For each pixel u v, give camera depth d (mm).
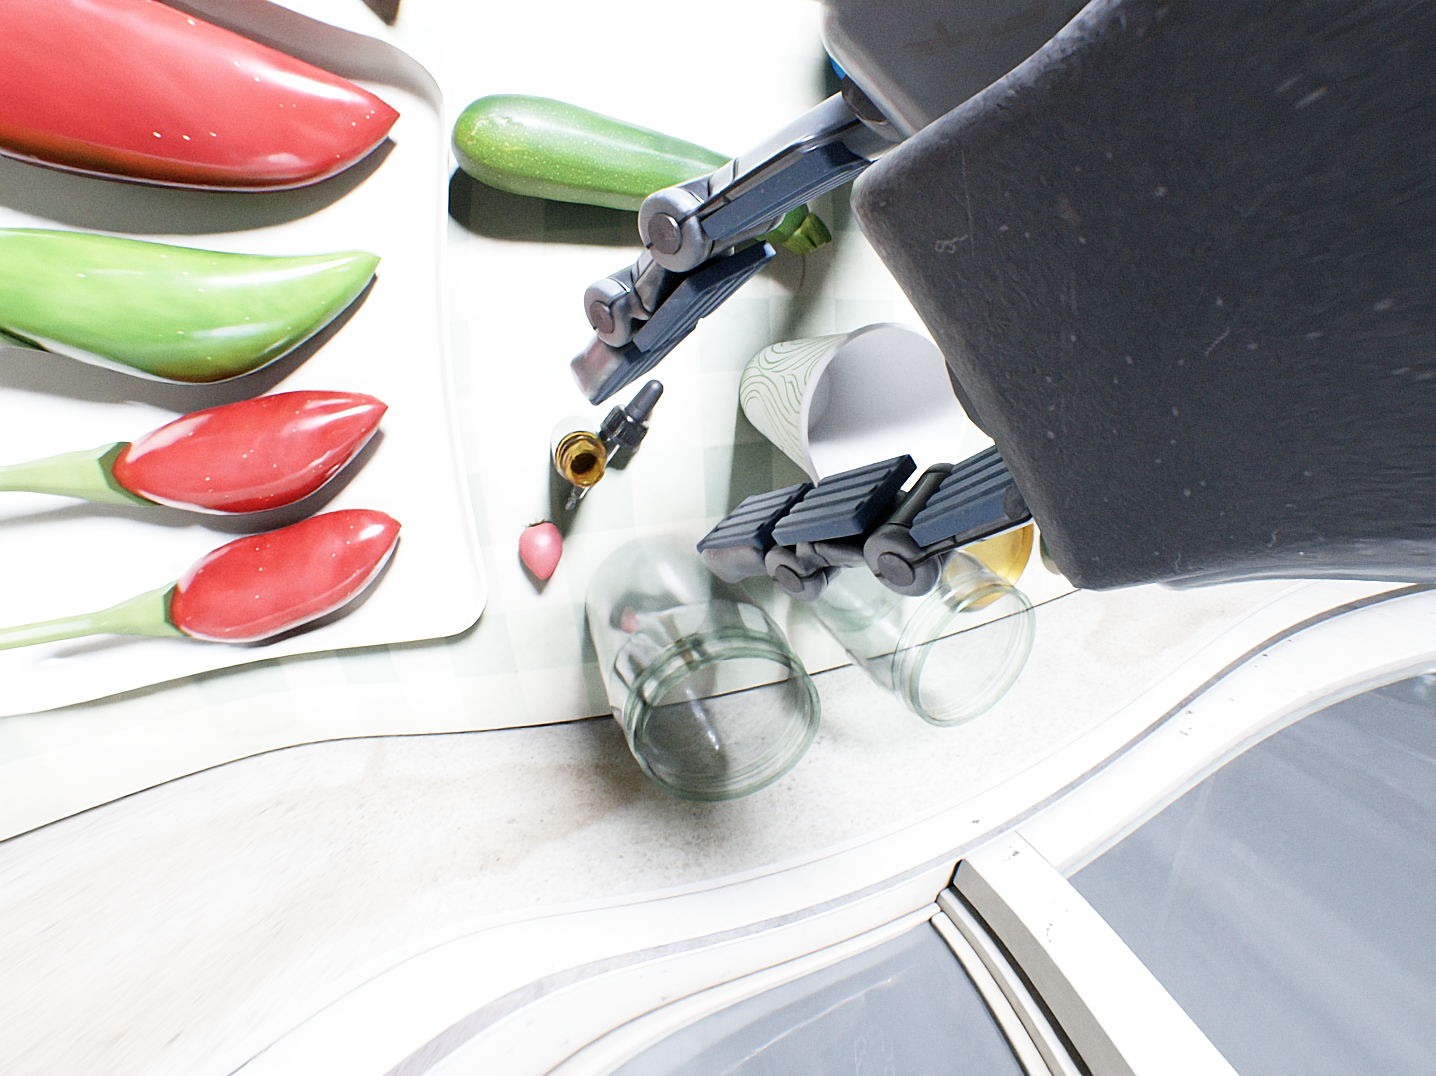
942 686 393
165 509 226
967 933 239
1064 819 264
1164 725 314
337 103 193
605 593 333
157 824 250
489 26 226
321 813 245
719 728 360
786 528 125
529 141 211
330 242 225
